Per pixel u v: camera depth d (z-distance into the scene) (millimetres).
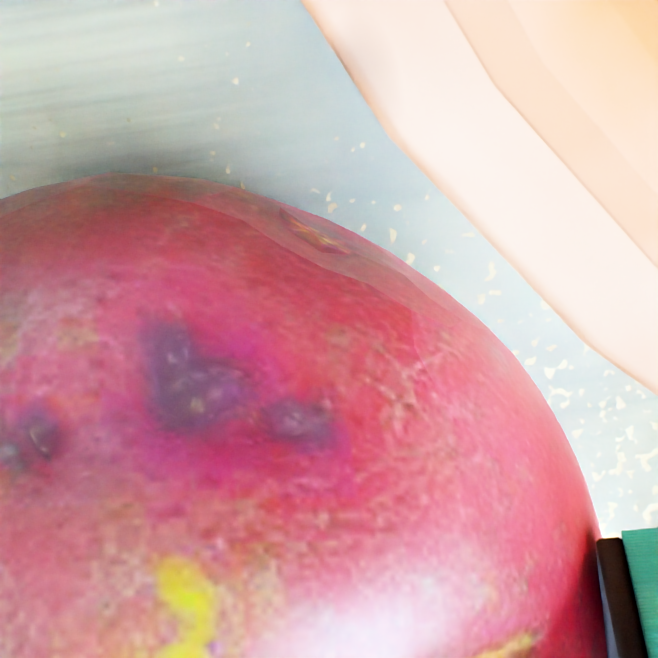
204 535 85
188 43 134
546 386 153
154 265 96
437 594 90
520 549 96
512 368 108
